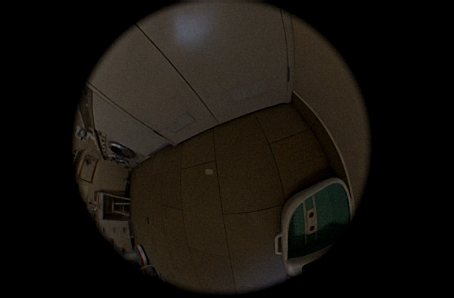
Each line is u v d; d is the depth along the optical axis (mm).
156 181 670
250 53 201
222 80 316
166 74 233
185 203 445
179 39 122
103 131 285
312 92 199
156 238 371
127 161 923
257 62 235
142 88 237
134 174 1180
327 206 116
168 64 198
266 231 220
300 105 328
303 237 109
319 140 253
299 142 320
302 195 158
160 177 660
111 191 698
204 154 540
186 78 278
